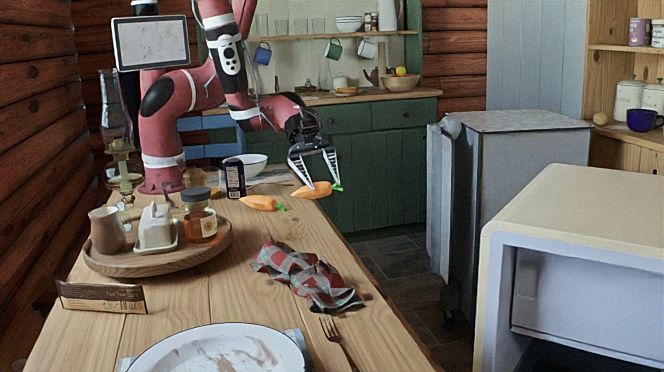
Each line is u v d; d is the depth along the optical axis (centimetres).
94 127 285.6
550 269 95.4
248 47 292.6
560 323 97.0
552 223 88.8
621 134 185.3
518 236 90.0
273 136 266.4
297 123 137.7
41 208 195.7
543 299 97.9
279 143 268.3
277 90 292.8
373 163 286.1
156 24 152.7
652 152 172.8
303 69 305.0
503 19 313.0
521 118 191.7
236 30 134.4
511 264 99.1
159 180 161.4
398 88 282.4
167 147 159.3
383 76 293.0
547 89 281.0
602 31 205.4
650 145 172.0
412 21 301.0
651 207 93.6
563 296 95.2
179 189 161.4
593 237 82.0
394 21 294.8
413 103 282.3
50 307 144.0
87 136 286.6
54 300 154.8
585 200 99.5
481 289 97.4
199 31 262.1
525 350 124.1
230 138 260.5
